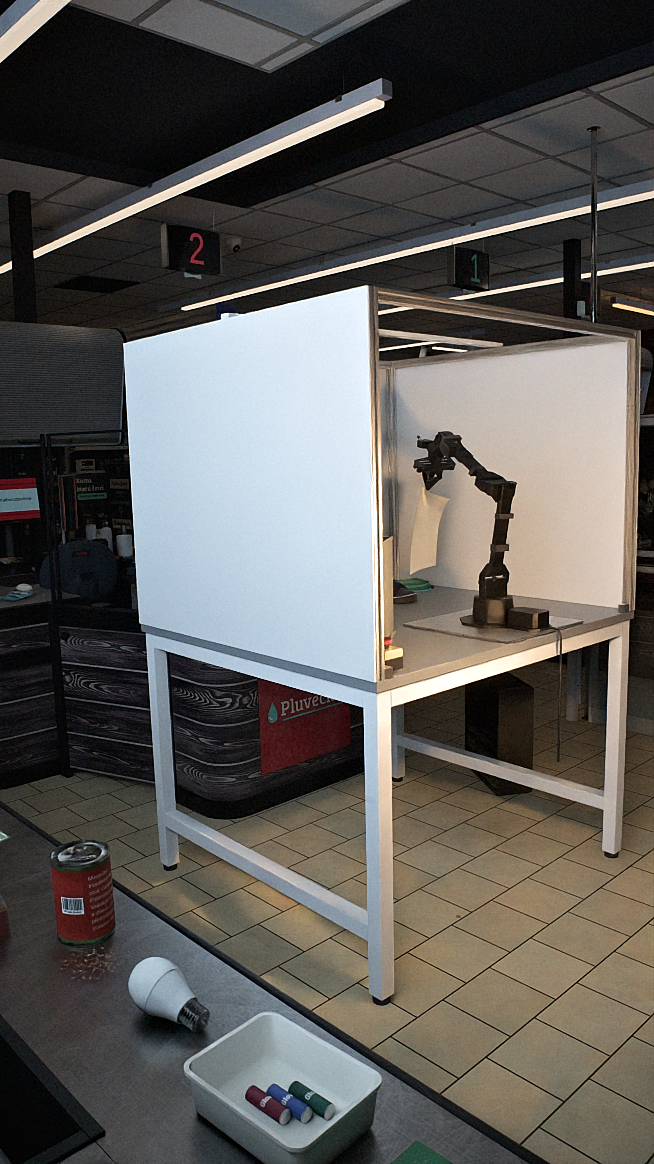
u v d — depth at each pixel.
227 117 4.116
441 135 4.206
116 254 6.520
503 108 3.925
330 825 3.377
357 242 6.391
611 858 3.022
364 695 2.135
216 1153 0.726
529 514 3.178
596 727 4.467
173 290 8.017
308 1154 0.680
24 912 1.140
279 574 2.305
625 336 2.705
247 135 4.364
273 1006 0.931
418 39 3.358
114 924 1.089
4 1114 1.037
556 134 4.226
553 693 5.120
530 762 3.610
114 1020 0.911
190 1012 0.884
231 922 2.678
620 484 2.887
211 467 2.482
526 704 3.567
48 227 5.678
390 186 5.043
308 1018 0.910
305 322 2.106
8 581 4.637
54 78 3.597
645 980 2.305
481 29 3.280
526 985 2.308
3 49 2.831
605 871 2.929
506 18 3.192
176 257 5.155
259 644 2.412
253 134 4.353
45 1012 0.925
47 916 1.129
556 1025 2.135
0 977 0.991
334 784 3.801
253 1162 0.715
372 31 3.284
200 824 2.886
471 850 3.126
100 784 3.864
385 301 1.984
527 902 2.745
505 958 2.439
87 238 6.009
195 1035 0.885
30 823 1.426
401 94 3.898
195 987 0.969
